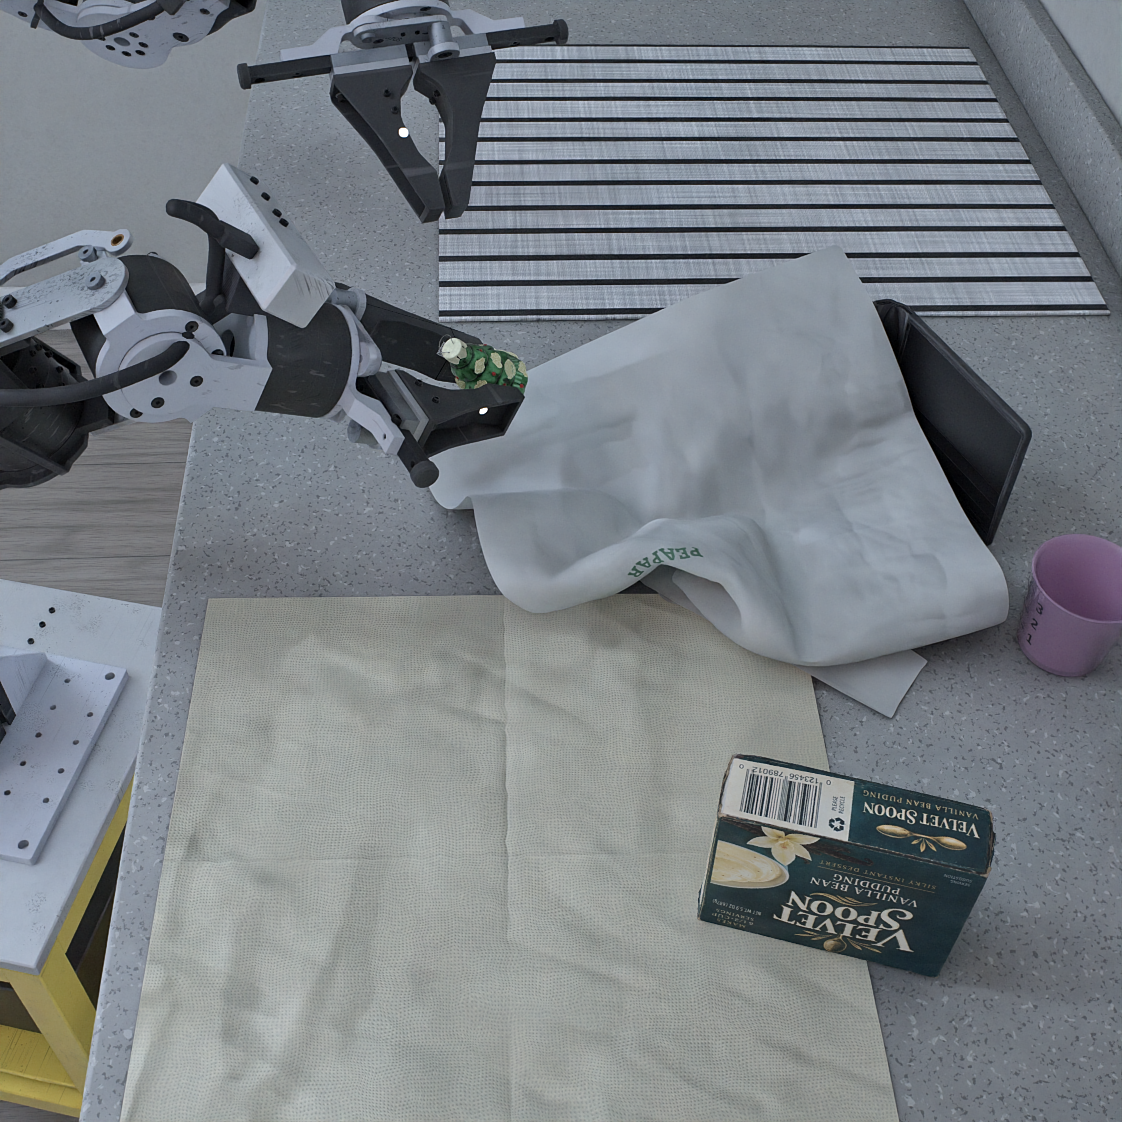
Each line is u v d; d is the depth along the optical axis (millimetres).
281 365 622
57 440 627
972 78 1136
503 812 650
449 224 968
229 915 610
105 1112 551
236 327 625
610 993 592
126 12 823
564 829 644
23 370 602
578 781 663
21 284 2237
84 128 2037
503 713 689
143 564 1952
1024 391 872
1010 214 1002
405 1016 582
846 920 580
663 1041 578
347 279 926
